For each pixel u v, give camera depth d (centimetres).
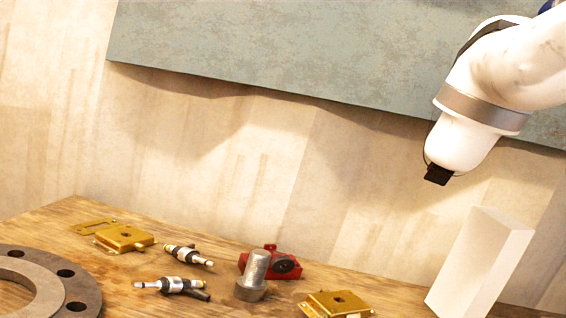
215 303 45.8
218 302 46.1
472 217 48.0
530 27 29.7
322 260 64.1
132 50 58.0
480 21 46.9
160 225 62.1
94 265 48.5
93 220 59.5
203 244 58.8
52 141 67.5
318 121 56.7
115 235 53.9
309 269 56.8
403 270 60.8
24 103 71.3
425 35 48.8
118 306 41.9
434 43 48.8
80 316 37.0
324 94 53.3
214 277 51.0
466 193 54.9
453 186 55.9
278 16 52.3
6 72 70.9
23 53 69.2
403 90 50.9
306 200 60.3
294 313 46.3
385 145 58.5
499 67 30.8
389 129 57.8
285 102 56.9
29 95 70.7
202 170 64.8
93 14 60.7
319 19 51.3
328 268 57.9
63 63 63.7
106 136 65.7
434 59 49.2
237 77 55.4
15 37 68.9
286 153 58.5
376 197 60.4
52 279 41.4
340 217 62.0
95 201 65.8
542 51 29.1
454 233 56.1
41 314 35.7
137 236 54.8
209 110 63.0
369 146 58.9
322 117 56.6
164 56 57.1
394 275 61.7
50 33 65.8
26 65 69.5
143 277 48.1
